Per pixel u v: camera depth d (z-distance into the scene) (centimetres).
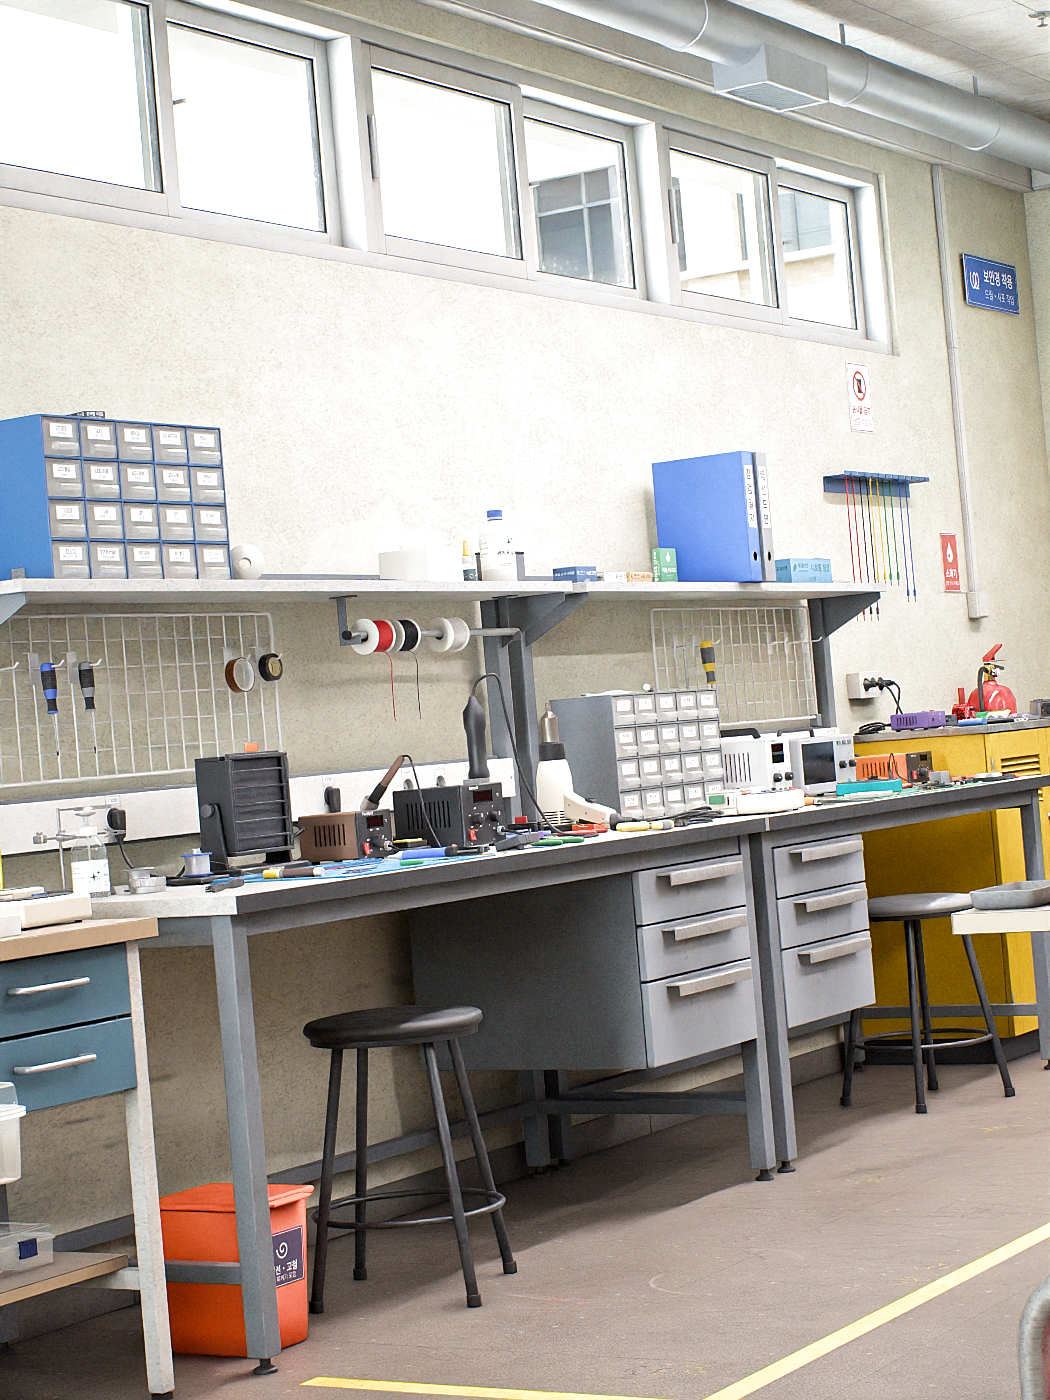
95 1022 431.5
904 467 825.0
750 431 743.4
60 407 512.2
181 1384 439.4
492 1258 525.0
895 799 645.8
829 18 740.8
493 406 637.0
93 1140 504.1
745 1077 588.2
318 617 574.1
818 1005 610.7
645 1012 550.1
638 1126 664.4
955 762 747.0
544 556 650.5
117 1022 425.9
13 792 493.7
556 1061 561.2
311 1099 559.4
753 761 665.5
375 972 581.2
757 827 587.3
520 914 564.6
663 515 687.3
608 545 675.7
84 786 509.6
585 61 684.8
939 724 763.5
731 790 606.4
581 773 625.8
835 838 625.0
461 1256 482.1
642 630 686.4
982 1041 674.7
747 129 756.0
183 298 545.0
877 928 760.8
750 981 585.2
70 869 504.6
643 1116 666.7
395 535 599.9
